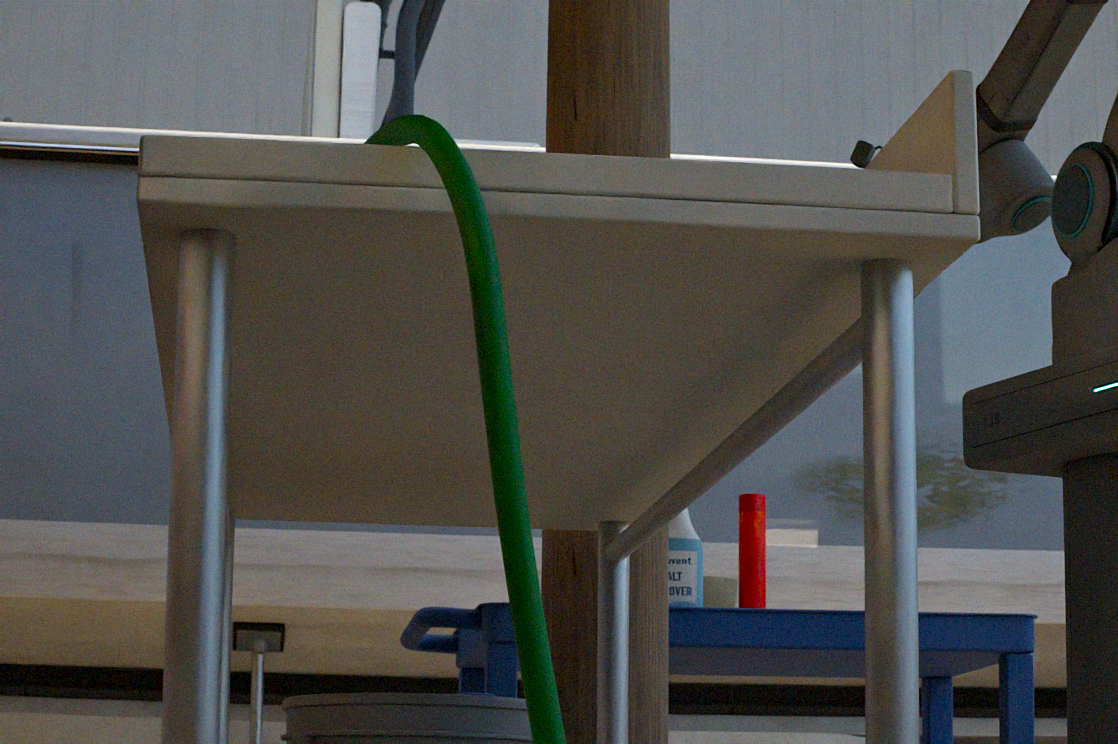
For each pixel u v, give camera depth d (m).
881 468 1.766
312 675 5.797
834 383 1.984
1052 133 20.375
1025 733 3.700
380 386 2.283
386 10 6.989
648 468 2.711
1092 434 2.203
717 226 1.721
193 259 1.732
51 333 5.428
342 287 1.906
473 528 5.497
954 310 5.698
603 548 3.096
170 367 2.210
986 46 20.457
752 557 3.938
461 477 2.786
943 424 5.660
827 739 5.897
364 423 2.467
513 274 1.859
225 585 3.022
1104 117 20.468
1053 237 5.753
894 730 1.725
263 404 2.376
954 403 5.669
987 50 20.451
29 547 5.372
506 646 3.627
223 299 1.731
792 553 5.582
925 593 5.620
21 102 19.305
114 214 5.481
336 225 1.726
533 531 5.514
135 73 19.471
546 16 20.007
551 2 3.527
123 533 5.399
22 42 19.405
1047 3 2.504
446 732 2.570
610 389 2.284
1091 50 20.579
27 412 5.401
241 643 5.616
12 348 5.413
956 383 5.676
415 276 1.869
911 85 20.296
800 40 20.247
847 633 3.689
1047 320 5.724
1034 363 5.706
